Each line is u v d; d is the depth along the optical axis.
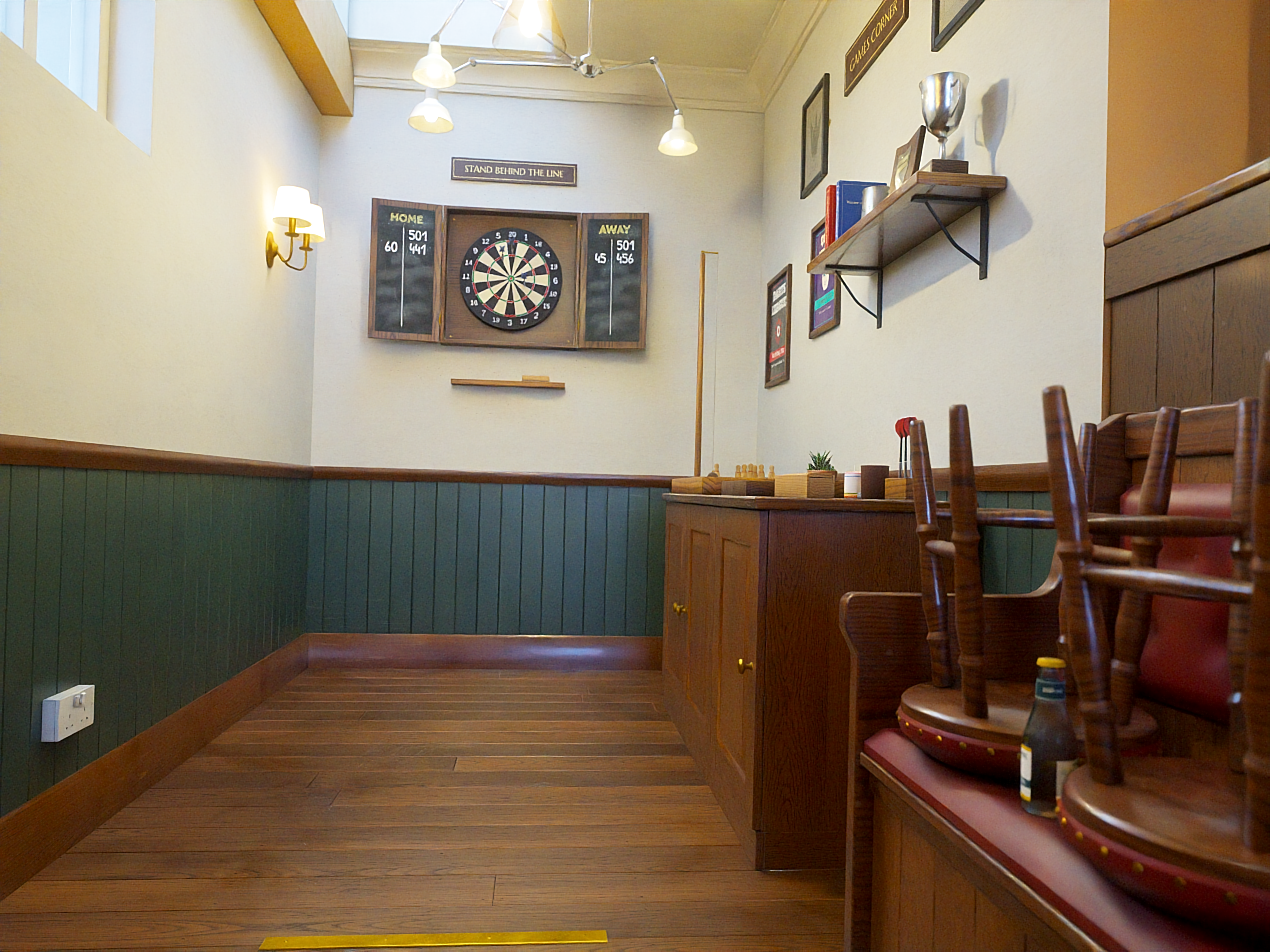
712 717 2.379
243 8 2.915
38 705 1.826
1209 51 1.592
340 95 3.717
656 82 4.023
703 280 2.975
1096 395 1.582
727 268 4.091
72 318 1.916
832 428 3.026
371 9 3.803
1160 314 1.439
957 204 2.004
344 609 3.917
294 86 3.513
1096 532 0.888
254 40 3.030
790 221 3.625
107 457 2.047
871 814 1.372
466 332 3.961
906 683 1.379
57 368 1.863
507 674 3.857
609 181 4.043
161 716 2.426
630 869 1.899
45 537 1.835
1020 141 1.862
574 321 3.961
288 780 2.410
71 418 1.923
